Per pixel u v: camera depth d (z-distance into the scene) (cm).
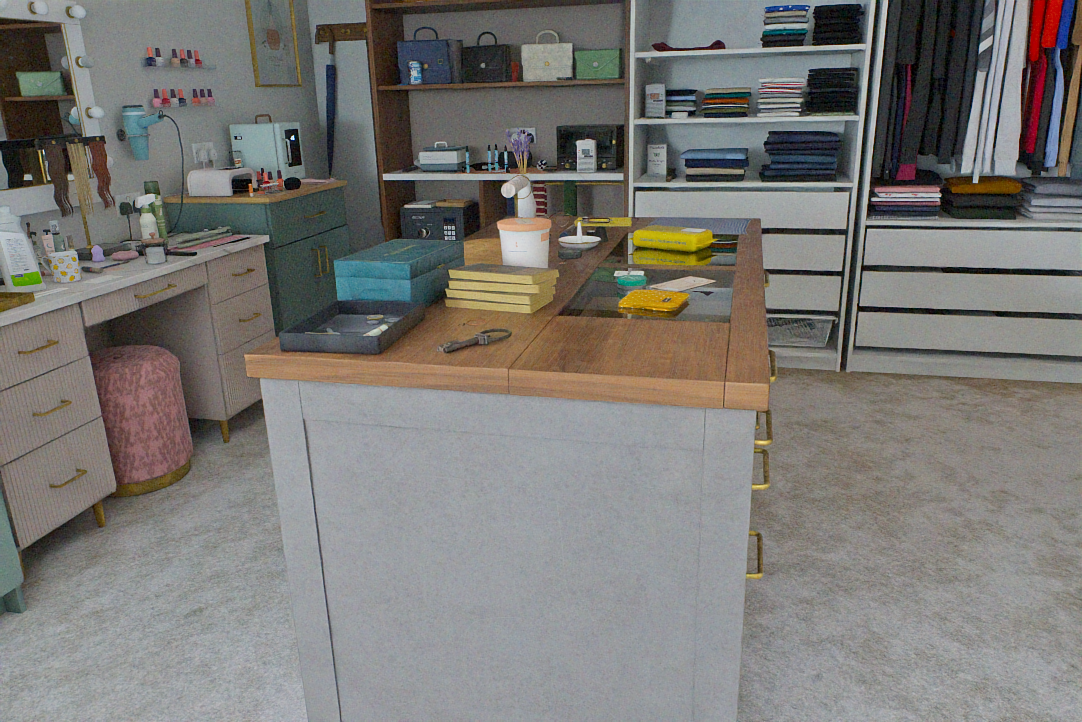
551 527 126.1
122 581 229.5
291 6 429.8
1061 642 194.4
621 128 409.2
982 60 328.4
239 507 269.5
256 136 376.6
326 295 383.9
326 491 134.5
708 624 124.1
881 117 345.2
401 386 123.1
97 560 240.4
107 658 197.8
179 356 309.2
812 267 371.1
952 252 354.7
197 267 289.0
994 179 353.4
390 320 142.4
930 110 340.2
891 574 223.1
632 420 116.7
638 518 121.9
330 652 144.9
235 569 233.9
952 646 194.1
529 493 125.1
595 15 410.4
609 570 125.9
